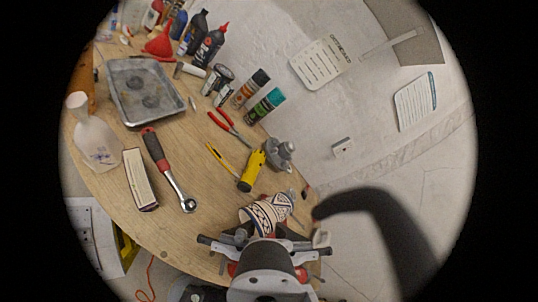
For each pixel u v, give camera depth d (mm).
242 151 370
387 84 292
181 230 139
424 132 293
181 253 116
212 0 250
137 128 142
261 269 51
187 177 197
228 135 353
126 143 117
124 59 106
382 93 320
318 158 588
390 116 351
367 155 489
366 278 207
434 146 282
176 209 151
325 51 310
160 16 169
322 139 525
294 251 102
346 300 170
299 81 416
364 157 501
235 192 274
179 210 155
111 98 98
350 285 225
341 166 572
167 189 155
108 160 75
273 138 461
